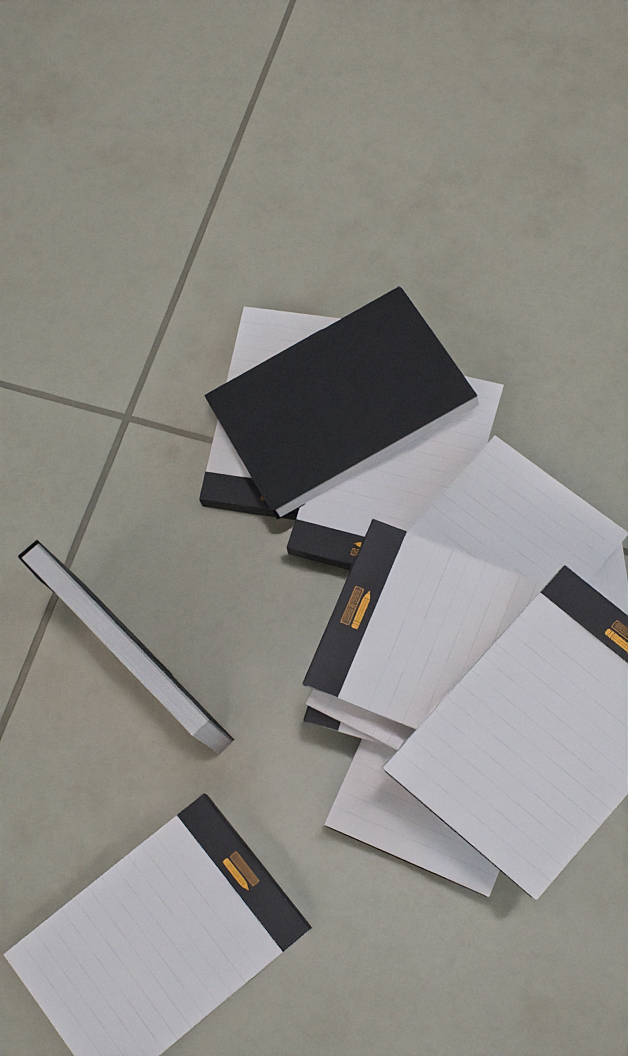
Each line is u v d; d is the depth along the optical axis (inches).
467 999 19.05
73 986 19.14
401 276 23.08
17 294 23.51
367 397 20.93
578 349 22.37
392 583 18.10
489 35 24.64
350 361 21.29
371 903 19.58
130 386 22.74
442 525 20.05
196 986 19.02
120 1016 18.96
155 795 20.35
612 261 22.88
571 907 19.37
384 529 18.24
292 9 25.16
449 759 17.13
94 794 20.42
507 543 19.90
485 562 18.13
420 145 23.95
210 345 22.90
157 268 23.49
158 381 22.74
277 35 24.99
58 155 24.44
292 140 24.19
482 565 18.12
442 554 18.18
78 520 21.98
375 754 19.48
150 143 24.38
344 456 20.56
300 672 20.83
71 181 24.23
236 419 21.37
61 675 21.10
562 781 17.02
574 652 17.42
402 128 24.10
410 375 20.89
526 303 22.73
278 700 20.71
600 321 22.51
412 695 17.72
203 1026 19.19
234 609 21.26
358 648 17.90
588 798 16.96
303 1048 18.99
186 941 19.23
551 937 19.25
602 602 17.52
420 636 17.91
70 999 19.09
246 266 23.37
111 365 22.91
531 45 24.50
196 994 18.98
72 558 21.76
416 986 19.16
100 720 20.81
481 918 19.40
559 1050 18.74
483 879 18.81
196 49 25.01
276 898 19.30
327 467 20.56
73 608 18.44
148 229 23.77
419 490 20.85
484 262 23.06
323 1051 18.96
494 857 16.82
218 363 22.77
